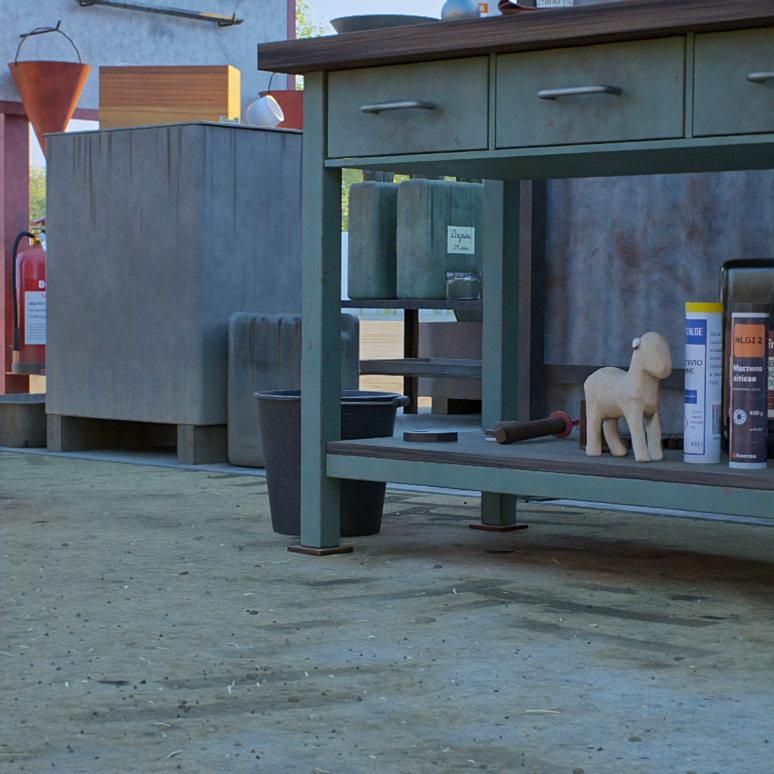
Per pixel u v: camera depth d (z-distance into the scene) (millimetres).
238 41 6783
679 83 2796
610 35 2821
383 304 6690
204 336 4961
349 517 3553
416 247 6656
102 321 5203
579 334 4150
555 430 3394
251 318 4869
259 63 3290
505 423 3480
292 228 5177
